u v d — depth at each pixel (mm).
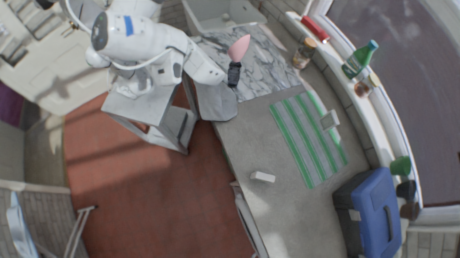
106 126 1561
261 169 563
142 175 1423
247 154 578
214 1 1083
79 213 1260
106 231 1233
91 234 1203
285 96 652
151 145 1509
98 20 170
